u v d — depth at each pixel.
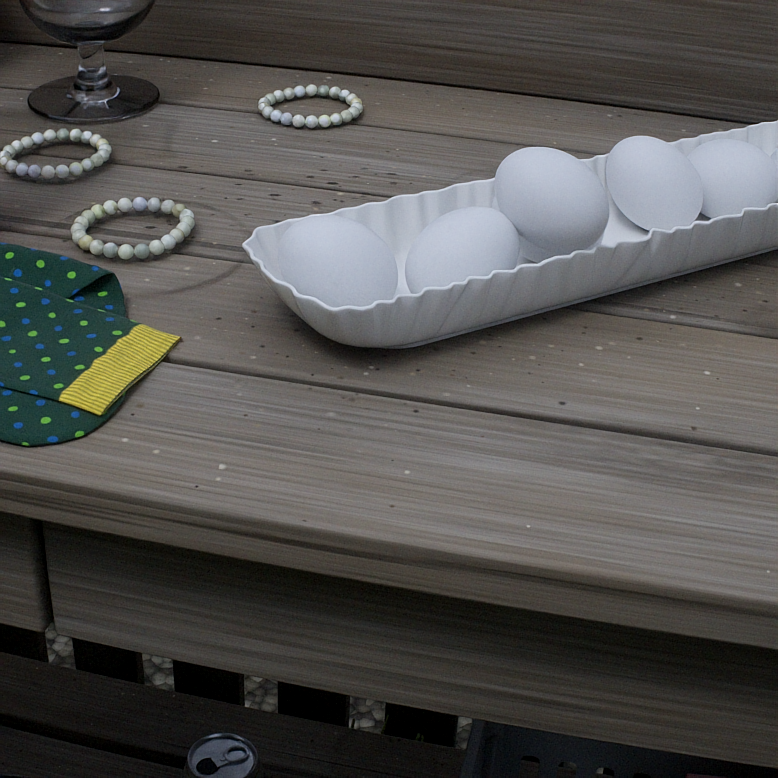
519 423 0.593
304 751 1.194
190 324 0.656
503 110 0.907
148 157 0.826
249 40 0.960
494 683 0.585
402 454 0.571
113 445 0.571
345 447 0.575
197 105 0.905
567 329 0.661
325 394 0.609
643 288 0.700
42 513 0.563
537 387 0.616
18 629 1.469
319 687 0.611
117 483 0.549
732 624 0.506
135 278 0.694
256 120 0.880
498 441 0.581
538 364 0.633
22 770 1.161
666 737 0.577
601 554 0.518
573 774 1.176
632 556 0.517
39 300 0.650
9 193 0.780
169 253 0.719
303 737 1.209
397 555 0.528
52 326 0.635
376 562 0.532
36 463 0.559
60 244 0.725
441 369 0.627
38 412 0.581
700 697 0.562
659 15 0.881
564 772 1.178
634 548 0.521
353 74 0.958
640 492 0.552
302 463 0.564
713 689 0.559
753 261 0.730
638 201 0.715
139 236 0.736
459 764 1.185
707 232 0.681
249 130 0.866
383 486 0.552
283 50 0.958
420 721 1.389
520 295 0.642
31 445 0.569
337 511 0.537
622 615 0.516
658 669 0.560
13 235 0.733
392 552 0.528
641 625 0.516
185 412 0.594
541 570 0.515
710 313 0.680
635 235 0.732
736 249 0.710
